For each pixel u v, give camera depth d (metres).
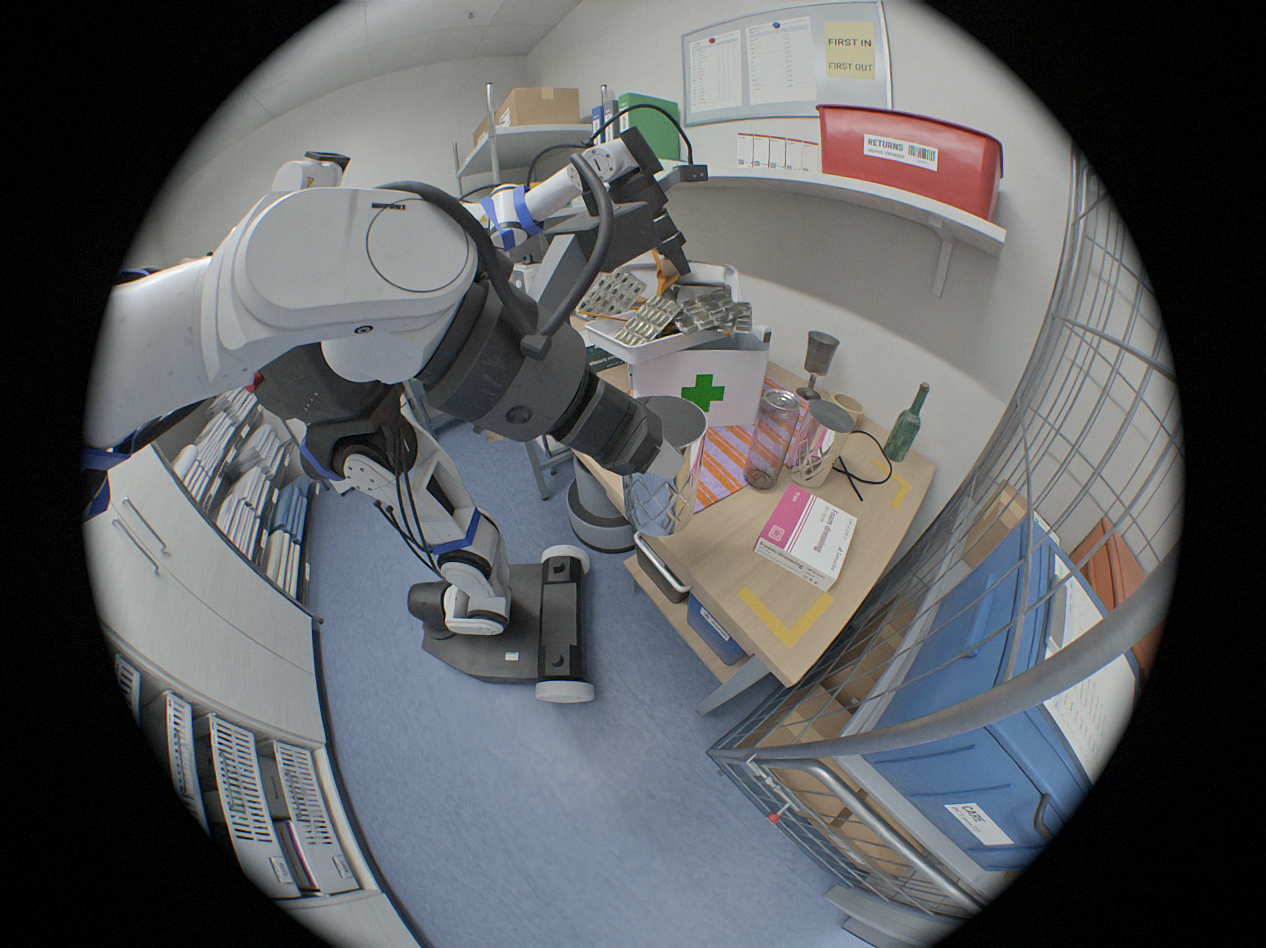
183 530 0.373
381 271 0.085
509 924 0.334
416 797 0.667
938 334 0.484
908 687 0.258
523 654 0.999
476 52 0.657
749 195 0.696
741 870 0.523
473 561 0.710
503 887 0.462
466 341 0.145
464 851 0.547
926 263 0.427
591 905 0.445
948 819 0.108
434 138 1.026
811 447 0.517
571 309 0.148
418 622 1.214
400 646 1.121
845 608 0.402
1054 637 0.097
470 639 1.025
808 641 0.376
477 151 0.834
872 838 0.336
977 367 0.428
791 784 0.518
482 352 0.146
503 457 1.984
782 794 0.364
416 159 1.061
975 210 0.188
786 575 0.452
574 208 1.051
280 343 0.066
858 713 0.279
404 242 0.090
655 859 0.590
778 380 0.861
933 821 0.127
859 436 0.682
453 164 1.217
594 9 0.416
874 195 0.308
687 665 1.117
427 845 0.525
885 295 0.556
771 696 0.865
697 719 0.966
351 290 0.077
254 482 0.976
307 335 0.074
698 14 0.298
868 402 0.730
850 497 0.551
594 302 0.631
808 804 0.468
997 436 0.400
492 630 0.943
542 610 1.099
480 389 0.158
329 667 0.973
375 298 0.086
